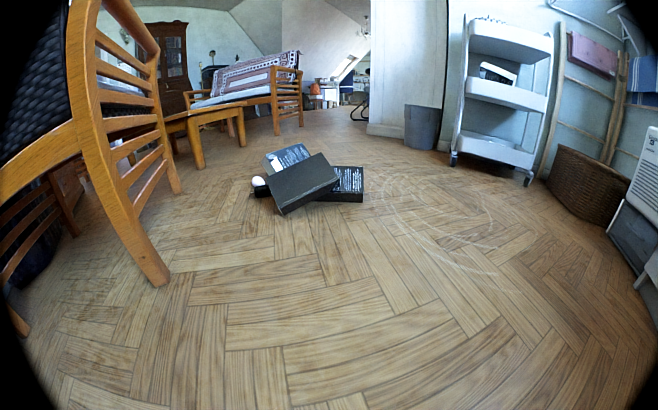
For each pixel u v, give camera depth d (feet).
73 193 1.793
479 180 2.427
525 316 0.732
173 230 1.420
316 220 1.593
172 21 4.994
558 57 1.555
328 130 5.536
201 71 7.461
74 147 0.349
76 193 1.927
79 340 0.348
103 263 0.927
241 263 1.162
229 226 1.504
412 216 1.641
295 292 1.002
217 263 1.143
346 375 0.633
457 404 0.466
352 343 0.761
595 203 1.370
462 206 1.790
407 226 1.518
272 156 1.959
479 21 1.538
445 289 0.988
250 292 0.978
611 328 0.377
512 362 0.547
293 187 1.600
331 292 1.009
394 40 3.462
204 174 2.651
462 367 0.601
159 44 4.961
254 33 9.657
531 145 2.689
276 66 4.062
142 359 0.492
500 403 0.408
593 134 1.721
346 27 12.394
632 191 0.720
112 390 0.273
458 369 0.597
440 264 1.158
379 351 0.723
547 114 2.231
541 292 0.832
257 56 11.385
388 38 3.492
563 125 2.106
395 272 1.124
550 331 0.598
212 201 1.882
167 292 0.879
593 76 1.224
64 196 1.322
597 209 1.366
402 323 0.837
